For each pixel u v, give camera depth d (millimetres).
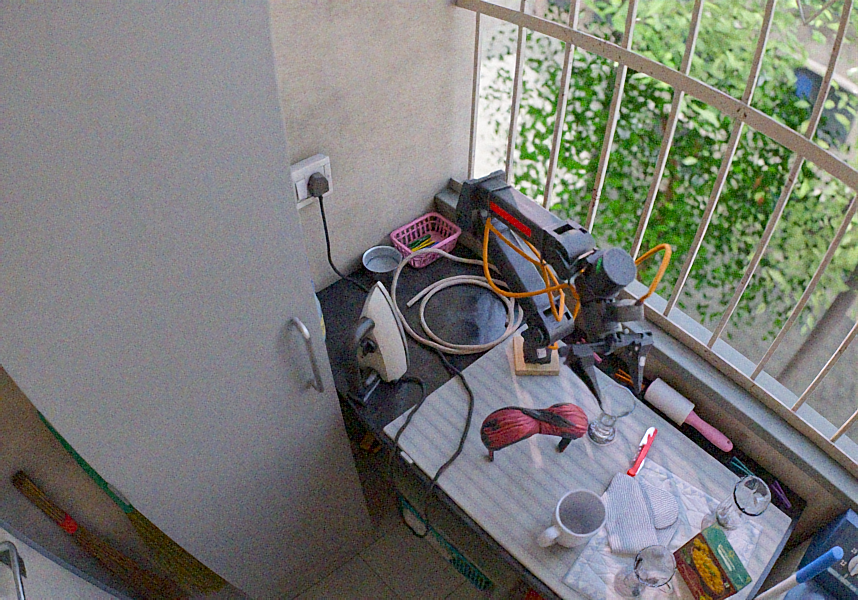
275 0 760
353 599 1470
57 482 924
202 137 528
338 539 1415
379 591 1496
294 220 693
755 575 739
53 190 424
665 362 1011
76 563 1078
